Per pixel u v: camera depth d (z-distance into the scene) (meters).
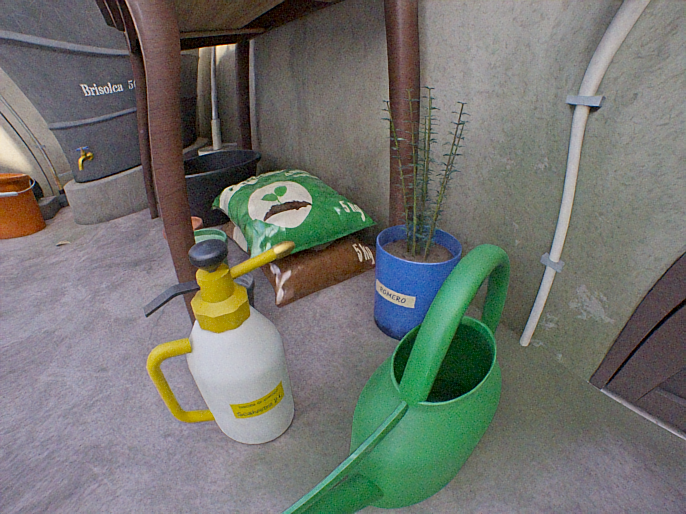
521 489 0.315
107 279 0.780
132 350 0.553
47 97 0.934
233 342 0.332
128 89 0.991
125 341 0.573
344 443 0.418
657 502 0.302
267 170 1.323
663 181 0.295
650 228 0.316
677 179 0.288
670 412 0.362
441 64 0.513
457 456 0.262
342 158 0.886
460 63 0.477
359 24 0.620
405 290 0.531
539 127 0.411
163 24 0.261
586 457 0.337
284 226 0.661
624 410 0.393
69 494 0.309
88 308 0.659
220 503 0.318
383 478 0.270
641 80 0.286
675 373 0.353
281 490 0.349
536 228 0.492
